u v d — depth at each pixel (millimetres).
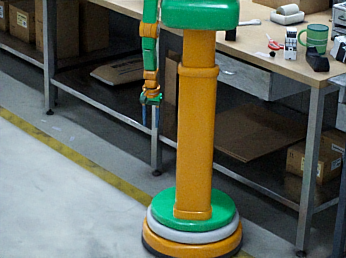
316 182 3798
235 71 3648
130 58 5215
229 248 3611
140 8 4109
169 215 3597
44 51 4841
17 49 5325
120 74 4775
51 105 4956
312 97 3392
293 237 3811
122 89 4755
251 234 3828
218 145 4101
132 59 4968
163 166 4418
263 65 3507
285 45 3499
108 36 5366
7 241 3716
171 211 3628
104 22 5309
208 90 3353
